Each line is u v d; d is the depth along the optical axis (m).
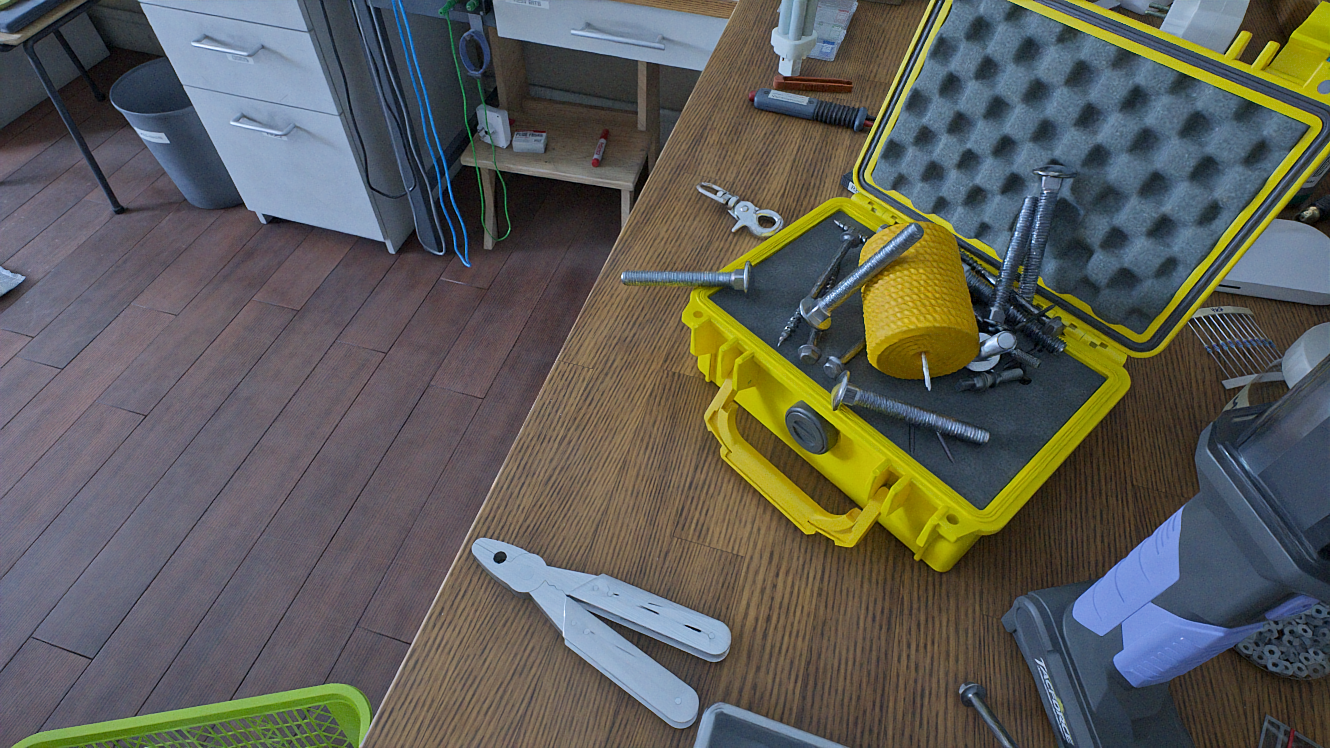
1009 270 0.413
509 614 0.389
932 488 0.361
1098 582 0.329
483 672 0.371
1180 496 0.435
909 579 0.403
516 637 0.382
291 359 1.648
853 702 0.364
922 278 0.373
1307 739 0.355
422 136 1.853
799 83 0.691
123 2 2.323
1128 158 0.385
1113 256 0.403
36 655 1.251
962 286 0.378
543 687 0.367
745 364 0.414
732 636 0.383
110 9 2.348
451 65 1.904
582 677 0.370
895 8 0.796
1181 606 0.274
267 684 1.226
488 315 1.734
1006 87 0.416
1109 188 0.397
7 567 1.346
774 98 0.666
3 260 1.833
